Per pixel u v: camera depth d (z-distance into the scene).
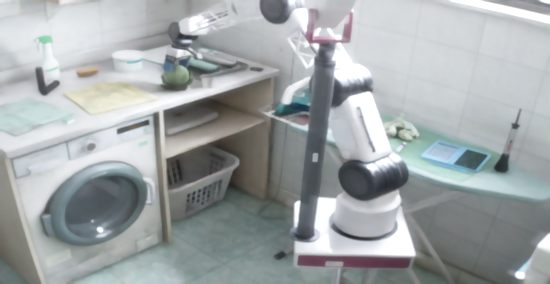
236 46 2.871
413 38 2.200
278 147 2.972
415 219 2.562
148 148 2.413
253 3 1.851
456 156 2.016
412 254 1.746
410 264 1.766
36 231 2.182
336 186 2.810
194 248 2.731
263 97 2.808
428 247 2.362
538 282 0.912
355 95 1.706
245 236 2.835
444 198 2.052
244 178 3.169
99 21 2.657
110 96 2.328
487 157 2.017
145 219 2.592
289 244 2.787
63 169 2.150
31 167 2.023
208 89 2.436
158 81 2.503
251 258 2.678
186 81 2.396
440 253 2.541
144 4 2.790
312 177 1.669
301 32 1.771
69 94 2.333
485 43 2.009
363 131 1.706
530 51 1.906
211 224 2.918
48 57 2.396
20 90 2.372
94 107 2.223
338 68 1.718
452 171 1.933
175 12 2.947
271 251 2.732
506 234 2.267
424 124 2.330
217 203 3.097
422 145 2.104
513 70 1.978
